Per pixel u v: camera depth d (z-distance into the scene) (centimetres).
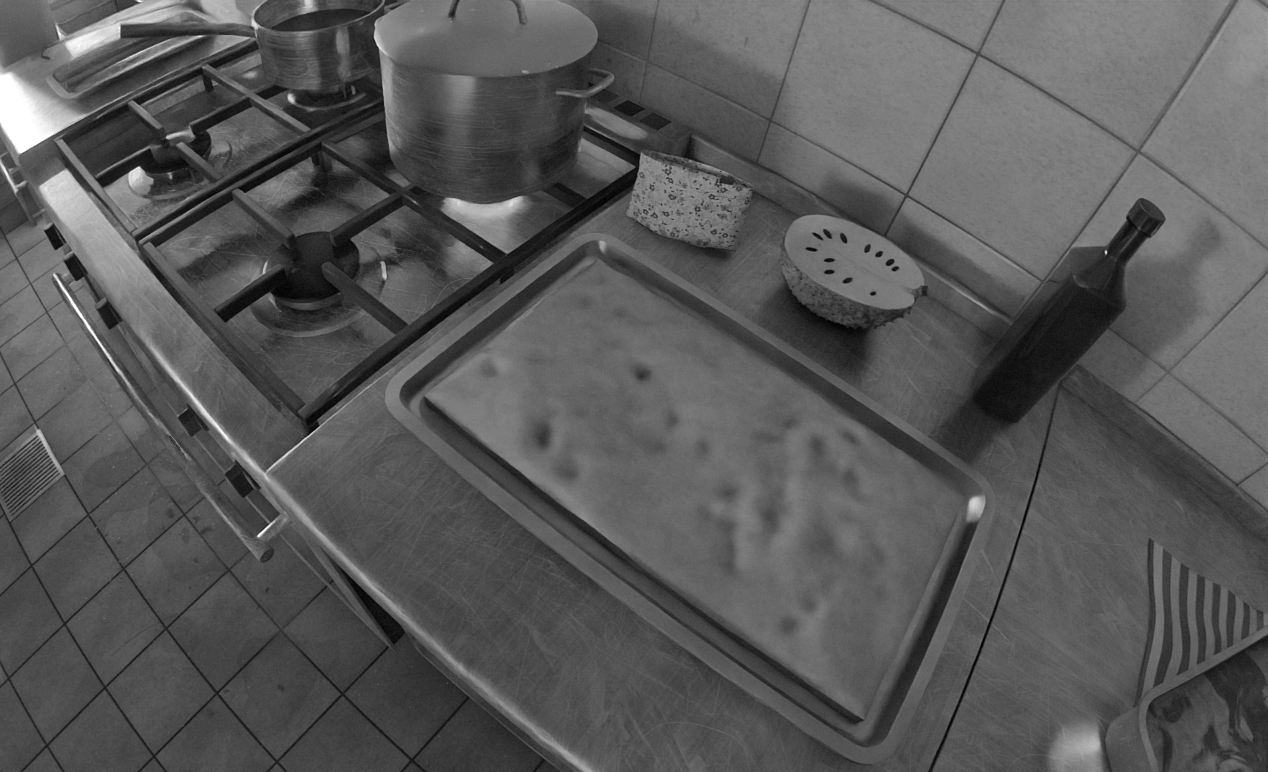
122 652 110.9
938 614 51.7
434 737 116.7
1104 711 49.2
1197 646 53.9
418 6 70.5
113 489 131.7
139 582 120.8
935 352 73.4
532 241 73.2
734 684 47.6
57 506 125.3
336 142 81.8
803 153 79.9
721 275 74.7
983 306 75.2
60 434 136.2
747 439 58.3
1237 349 57.3
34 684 100.7
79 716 100.3
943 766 45.2
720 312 68.1
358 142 88.9
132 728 102.5
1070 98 55.5
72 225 68.2
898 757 45.4
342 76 87.6
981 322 76.7
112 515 128.0
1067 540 60.3
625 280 68.4
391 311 64.0
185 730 105.6
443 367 60.1
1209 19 41.8
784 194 83.4
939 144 68.0
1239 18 39.8
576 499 52.3
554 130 72.9
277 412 58.4
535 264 71.0
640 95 89.0
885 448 60.7
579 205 78.3
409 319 70.5
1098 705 49.5
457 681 108.8
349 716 115.6
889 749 43.7
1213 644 54.0
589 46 69.5
